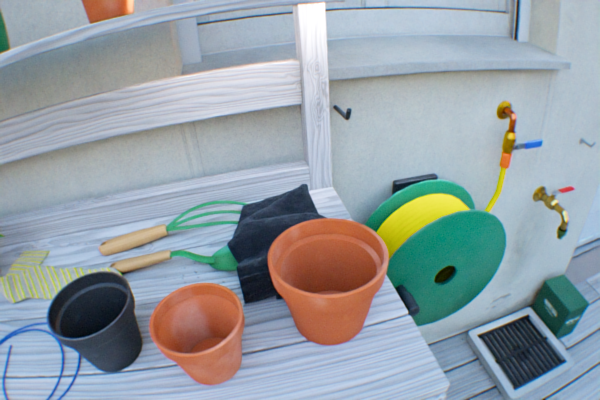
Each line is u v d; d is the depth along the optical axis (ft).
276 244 1.343
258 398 1.175
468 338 4.206
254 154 2.485
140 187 2.415
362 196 2.869
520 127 2.876
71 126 1.848
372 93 2.439
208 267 1.790
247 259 1.728
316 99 2.055
